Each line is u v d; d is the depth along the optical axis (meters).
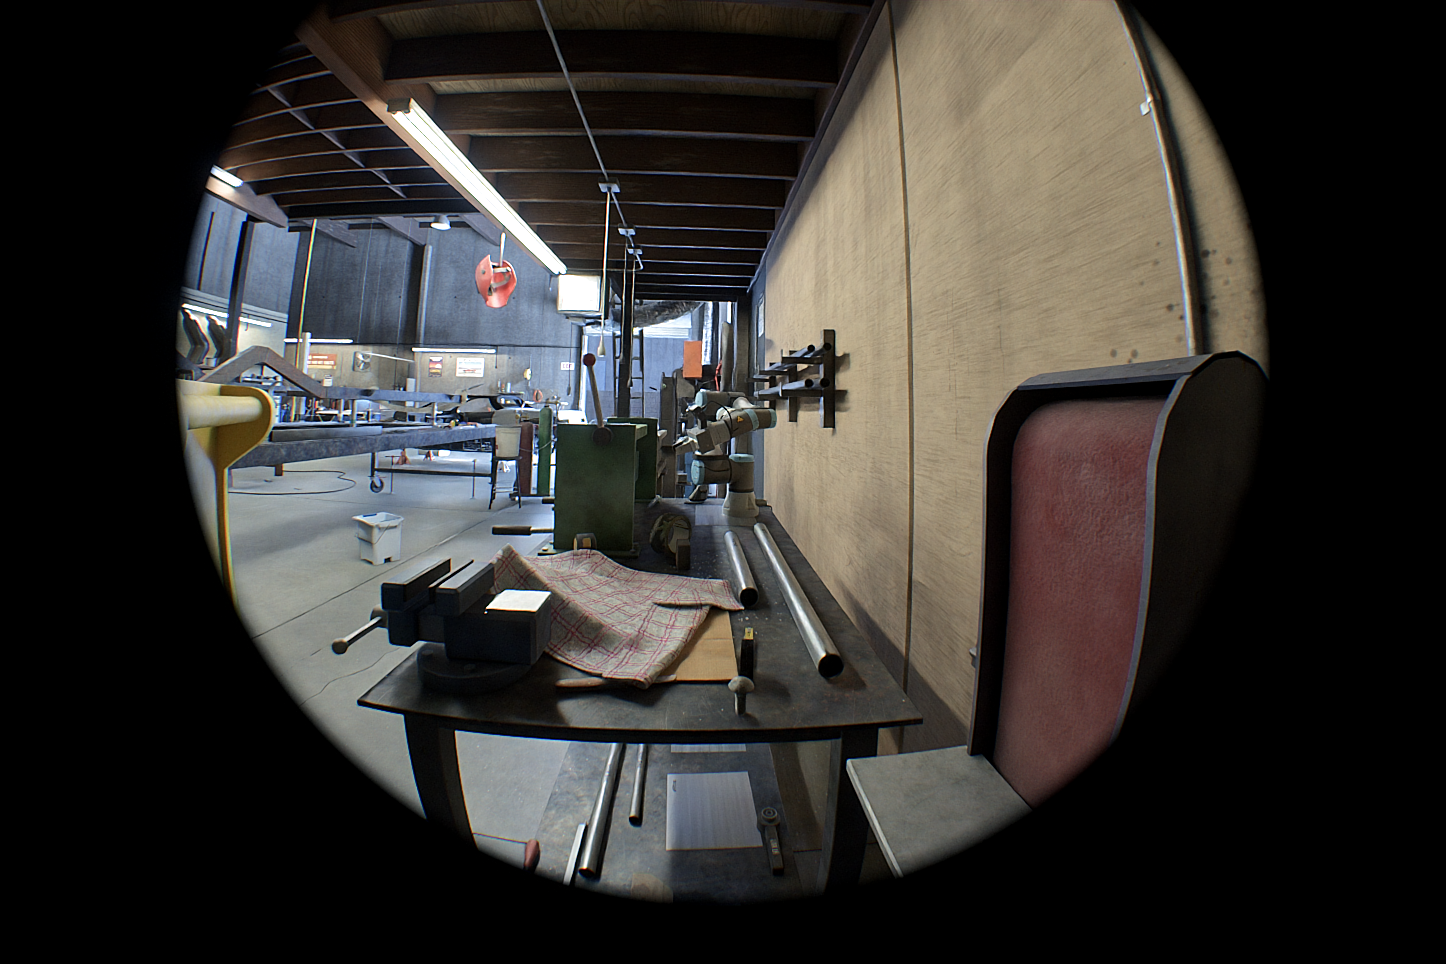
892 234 1.398
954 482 1.021
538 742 1.580
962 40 0.969
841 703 0.563
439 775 0.521
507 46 1.767
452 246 13.810
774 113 2.227
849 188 1.818
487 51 1.761
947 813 0.298
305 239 13.579
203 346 6.971
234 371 2.555
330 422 4.918
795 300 2.821
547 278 13.872
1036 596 0.338
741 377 5.439
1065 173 0.689
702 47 1.807
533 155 2.564
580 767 1.215
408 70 1.738
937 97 1.102
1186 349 0.486
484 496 6.171
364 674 1.851
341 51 1.445
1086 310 0.654
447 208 5.623
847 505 1.762
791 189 2.811
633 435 1.203
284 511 4.460
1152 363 0.278
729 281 5.049
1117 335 0.596
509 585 0.718
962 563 0.967
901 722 0.521
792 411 2.698
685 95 2.213
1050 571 0.326
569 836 0.948
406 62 1.741
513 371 13.573
